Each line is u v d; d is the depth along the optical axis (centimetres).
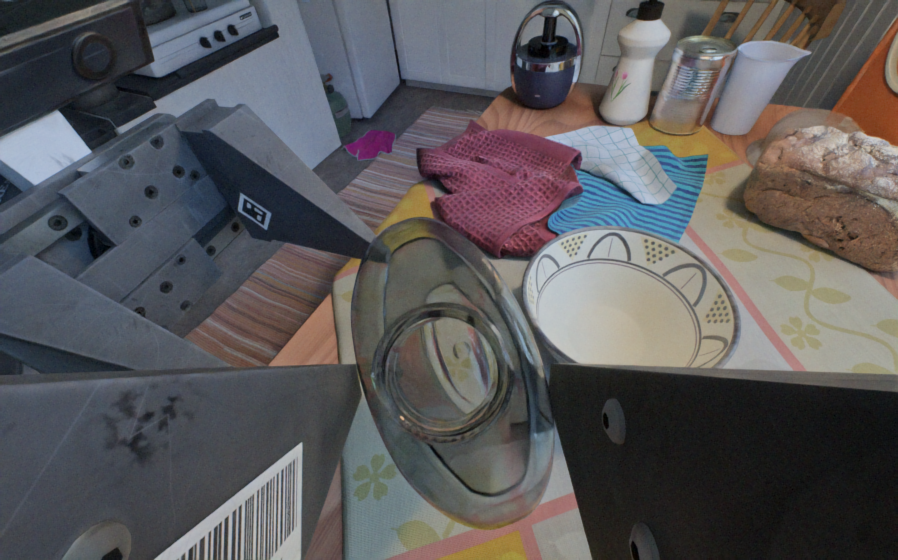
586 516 6.8
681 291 33.0
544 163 53.4
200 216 19.1
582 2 177.1
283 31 160.8
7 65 12.4
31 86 13.4
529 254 42.6
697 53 49.2
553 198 45.1
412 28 223.0
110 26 14.8
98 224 15.0
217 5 141.7
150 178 16.4
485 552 26.4
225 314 139.8
